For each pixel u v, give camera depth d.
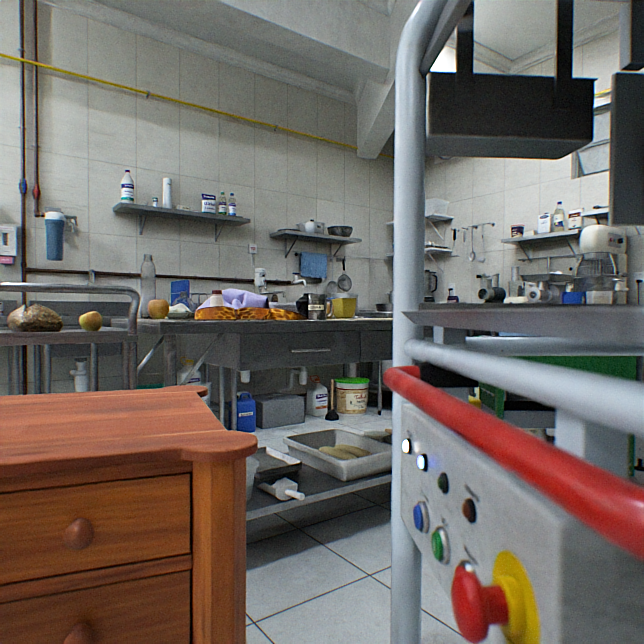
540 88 0.678
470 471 0.376
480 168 4.491
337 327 1.876
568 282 3.429
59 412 0.725
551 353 0.653
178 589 0.557
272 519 2.163
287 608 1.513
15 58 3.154
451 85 0.668
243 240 4.177
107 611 0.531
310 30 3.032
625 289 3.197
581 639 0.260
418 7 0.623
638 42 0.662
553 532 0.262
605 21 3.555
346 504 2.336
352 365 4.910
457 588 0.303
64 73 3.359
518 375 0.322
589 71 3.704
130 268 3.641
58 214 3.232
